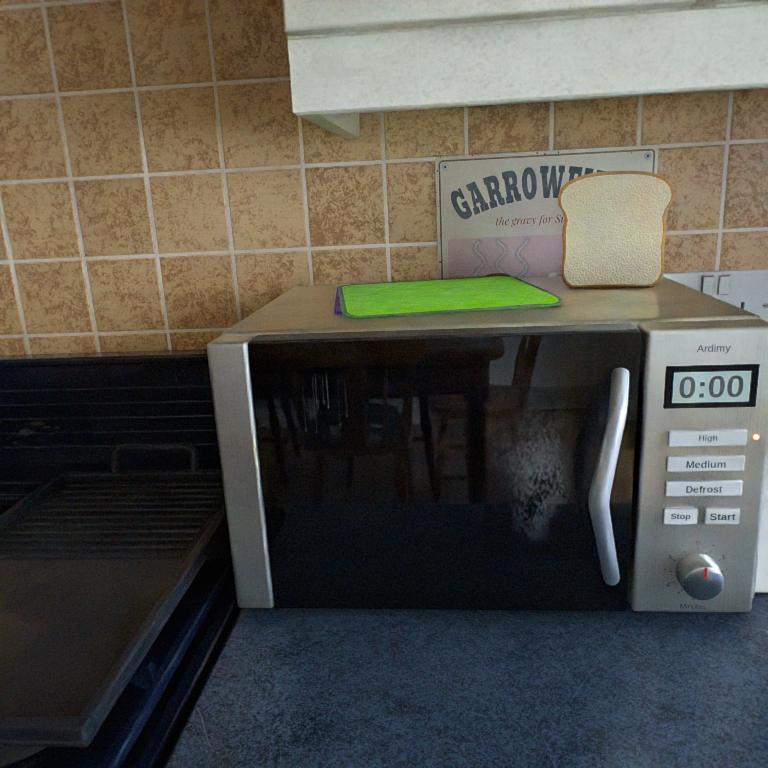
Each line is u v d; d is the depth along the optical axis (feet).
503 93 1.797
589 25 1.737
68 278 3.061
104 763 1.542
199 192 2.909
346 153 2.814
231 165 2.867
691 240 2.788
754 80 1.738
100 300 3.076
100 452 3.132
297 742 1.612
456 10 1.695
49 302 3.099
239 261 2.973
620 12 1.723
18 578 2.117
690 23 1.716
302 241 2.927
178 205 2.931
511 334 1.783
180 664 1.993
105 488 2.756
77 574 2.123
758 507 1.834
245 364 1.854
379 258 2.917
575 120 2.705
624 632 1.943
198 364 2.977
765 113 2.640
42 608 1.952
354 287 2.592
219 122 2.831
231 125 2.824
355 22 1.723
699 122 2.668
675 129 2.683
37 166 2.940
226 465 1.938
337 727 1.652
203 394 3.012
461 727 1.632
